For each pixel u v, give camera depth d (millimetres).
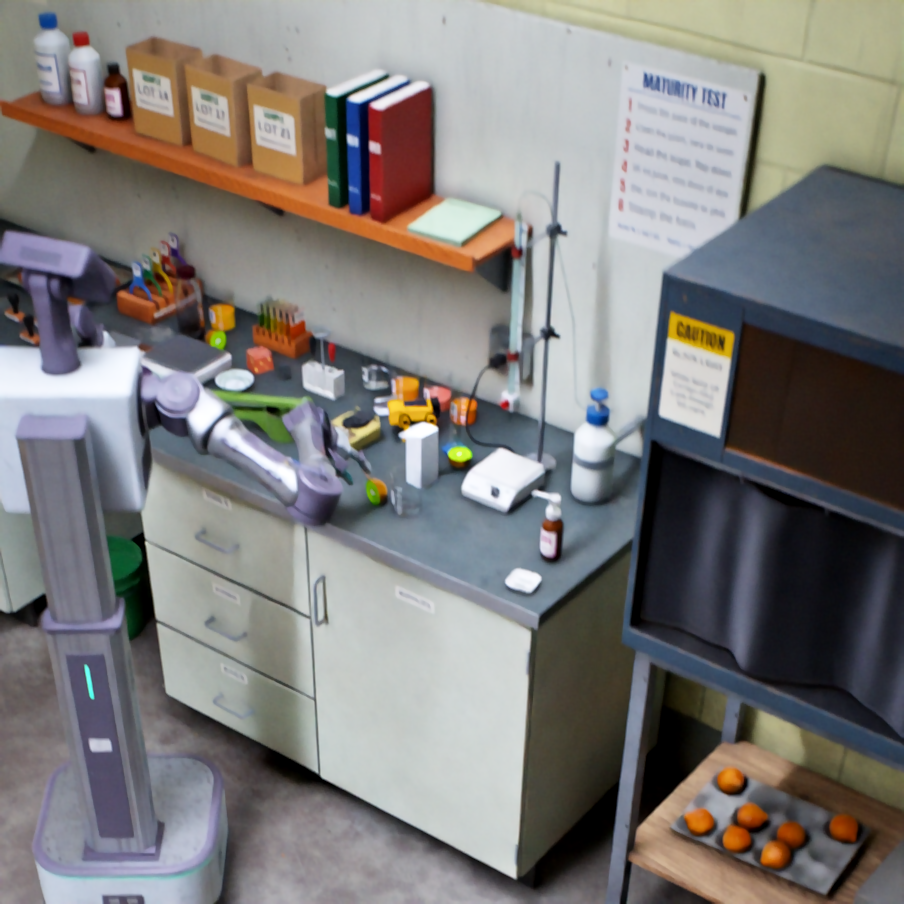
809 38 3101
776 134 3248
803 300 2790
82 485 3140
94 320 4373
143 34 4085
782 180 3295
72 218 4638
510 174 3657
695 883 3806
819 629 3159
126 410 3142
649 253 3554
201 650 4289
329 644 3941
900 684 3100
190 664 4358
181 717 4607
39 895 4101
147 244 4509
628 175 3477
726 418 2964
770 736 4163
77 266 2998
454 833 4065
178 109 3947
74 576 3284
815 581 3089
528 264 3766
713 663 3323
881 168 3158
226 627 4161
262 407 3935
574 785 4051
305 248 4160
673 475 3163
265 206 4072
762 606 3154
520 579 3512
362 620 3813
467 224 3660
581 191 3570
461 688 3734
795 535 3035
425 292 4001
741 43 3187
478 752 3828
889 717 3156
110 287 3095
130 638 4855
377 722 4000
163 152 3955
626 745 3653
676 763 4425
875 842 3909
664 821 3957
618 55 3335
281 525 3797
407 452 3744
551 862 4199
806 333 2769
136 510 3299
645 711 3564
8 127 4585
